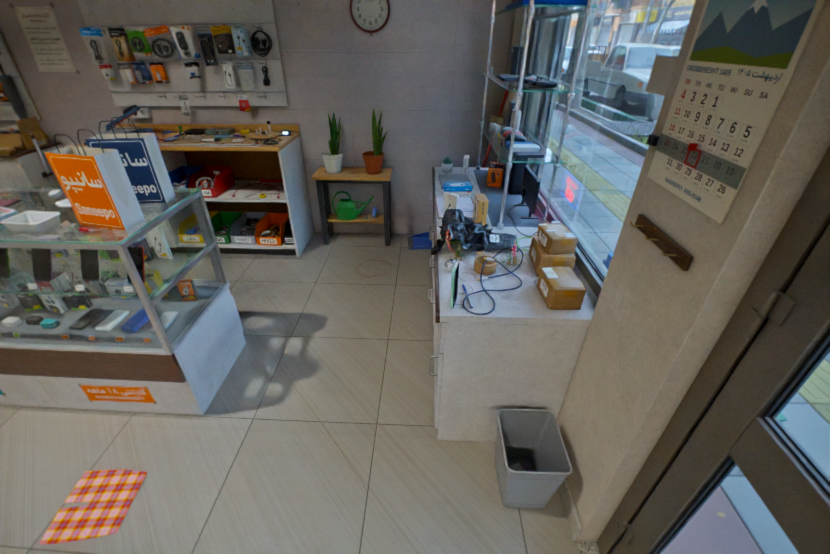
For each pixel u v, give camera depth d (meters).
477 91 2.834
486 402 1.562
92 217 1.373
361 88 2.856
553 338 1.360
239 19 2.616
